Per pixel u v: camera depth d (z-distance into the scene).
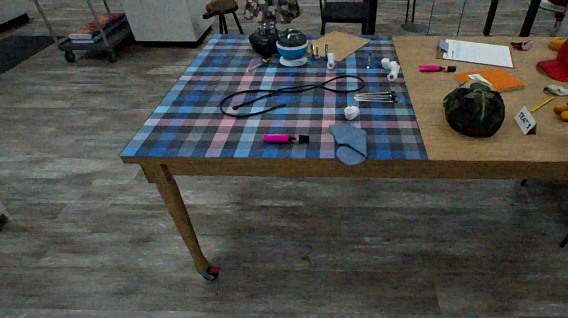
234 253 1.555
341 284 1.439
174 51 3.298
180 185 1.891
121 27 3.390
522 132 1.042
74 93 2.670
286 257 1.539
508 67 1.382
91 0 4.589
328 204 1.785
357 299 1.389
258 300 1.385
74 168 1.997
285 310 1.353
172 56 3.208
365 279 1.457
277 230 1.655
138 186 1.884
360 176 1.055
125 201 1.798
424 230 1.657
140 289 1.420
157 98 2.615
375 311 1.351
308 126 1.063
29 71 2.961
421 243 1.599
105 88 2.733
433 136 1.025
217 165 1.035
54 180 1.919
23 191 1.853
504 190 1.866
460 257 1.541
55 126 2.325
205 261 1.380
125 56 3.206
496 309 1.358
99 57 3.187
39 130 2.289
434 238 1.621
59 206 1.770
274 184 1.899
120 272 1.480
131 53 3.259
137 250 1.566
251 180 1.923
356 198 1.819
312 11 4.250
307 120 1.088
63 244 1.590
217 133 1.033
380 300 1.386
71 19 4.001
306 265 1.508
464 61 1.424
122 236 1.626
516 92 1.231
